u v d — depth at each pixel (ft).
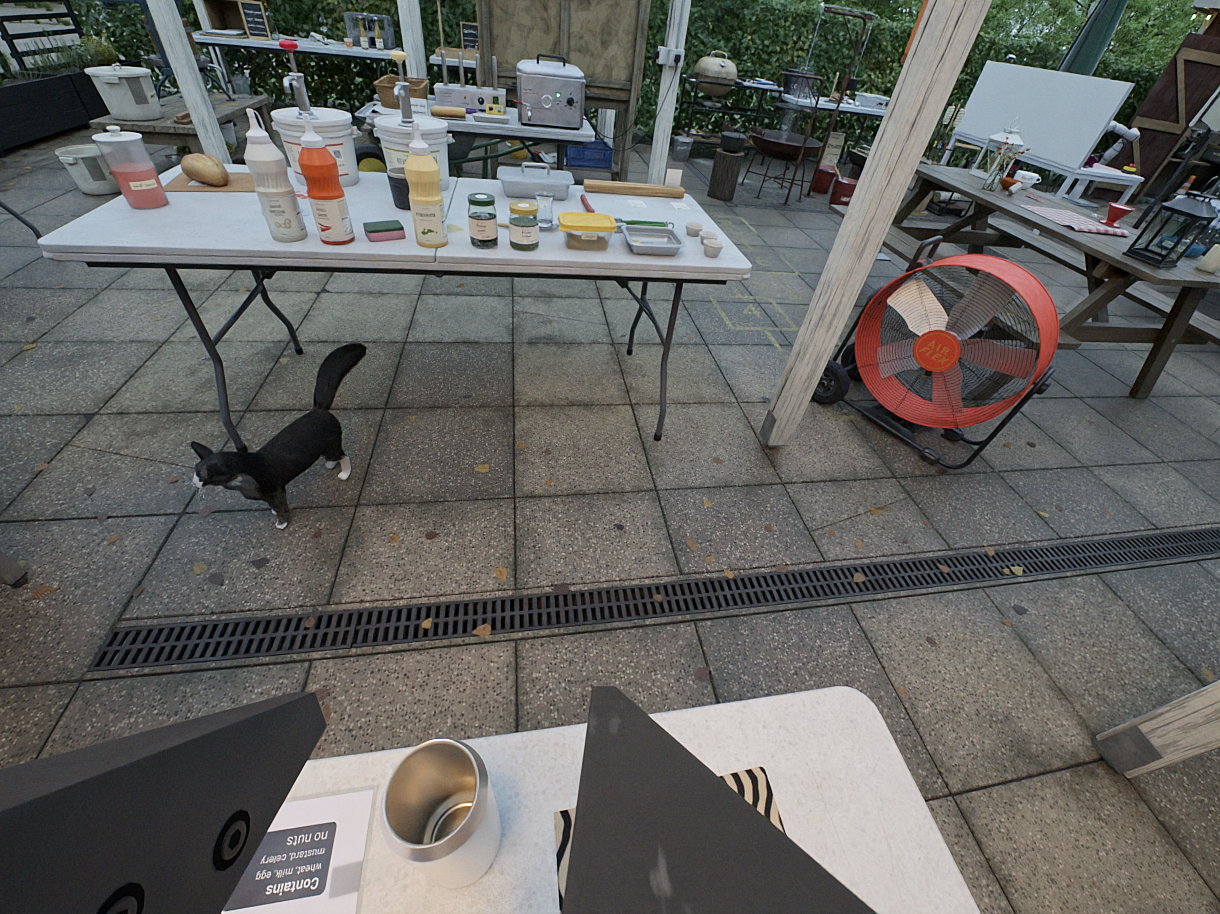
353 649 3.986
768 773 1.524
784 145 14.836
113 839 0.197
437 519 5.050
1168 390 9.085
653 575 4.835
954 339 5.891
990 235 10.975
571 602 4.524
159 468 5.139
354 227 4.426
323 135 4.806
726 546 5.199
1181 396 8.988
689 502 5.613
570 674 4.032
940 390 6.612
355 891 1.215
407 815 1.161
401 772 1.056
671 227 5.368
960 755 3.869
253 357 6.749
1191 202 6.099
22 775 0.190
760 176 18.528
